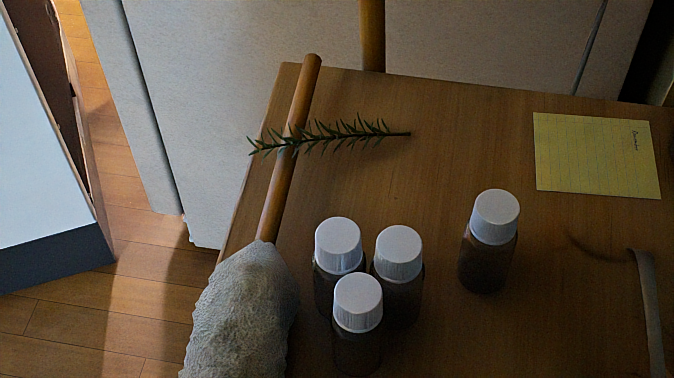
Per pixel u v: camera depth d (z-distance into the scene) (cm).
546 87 112.0
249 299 52.5
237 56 118.4
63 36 188.5
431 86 71.7
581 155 66.5
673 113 69.3
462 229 62.4
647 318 54.8
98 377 150.0
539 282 59.4
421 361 55.8
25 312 158.6
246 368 50.1
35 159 135.0
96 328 156.2
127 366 151.3
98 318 157.5
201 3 111.2
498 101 70.5
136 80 127.0
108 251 161.6
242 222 63.2
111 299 160.1
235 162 139.4
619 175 65.2
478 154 66.9
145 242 168.2
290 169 62.2
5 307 159.3
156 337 154.8
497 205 53.0
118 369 150.9
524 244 61.4
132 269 164.2
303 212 63.6
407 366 55.6
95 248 159.4
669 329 56.8
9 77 120.2
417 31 108.2
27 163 135.1
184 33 116.5
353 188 65.0
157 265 164.7
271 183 61.4
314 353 56.3
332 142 68.0
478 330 57.1
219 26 114.1
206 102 128.0
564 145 67.2
